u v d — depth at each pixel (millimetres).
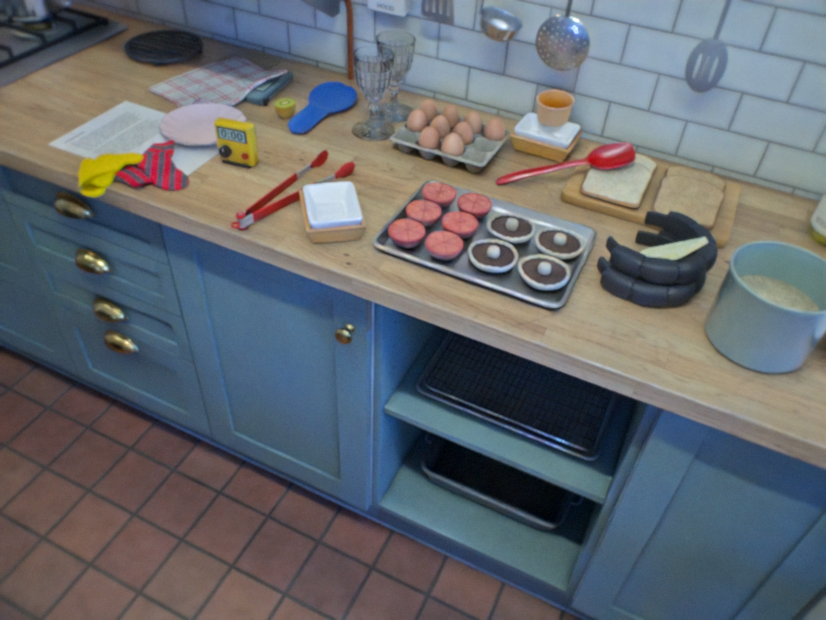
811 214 1296
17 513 1762
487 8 1335
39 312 1769
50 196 1433
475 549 1573
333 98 1523
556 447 1340
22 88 1500
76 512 1772
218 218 1195
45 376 2092
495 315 1052
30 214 1496
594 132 1446
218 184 1270
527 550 1577
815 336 944
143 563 1683
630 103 1376
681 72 1299
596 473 1319
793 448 925
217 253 1288
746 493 1080
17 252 1626
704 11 1220
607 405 1415
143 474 1863
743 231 1245
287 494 1841
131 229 1377
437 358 1501
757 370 987
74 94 1492
